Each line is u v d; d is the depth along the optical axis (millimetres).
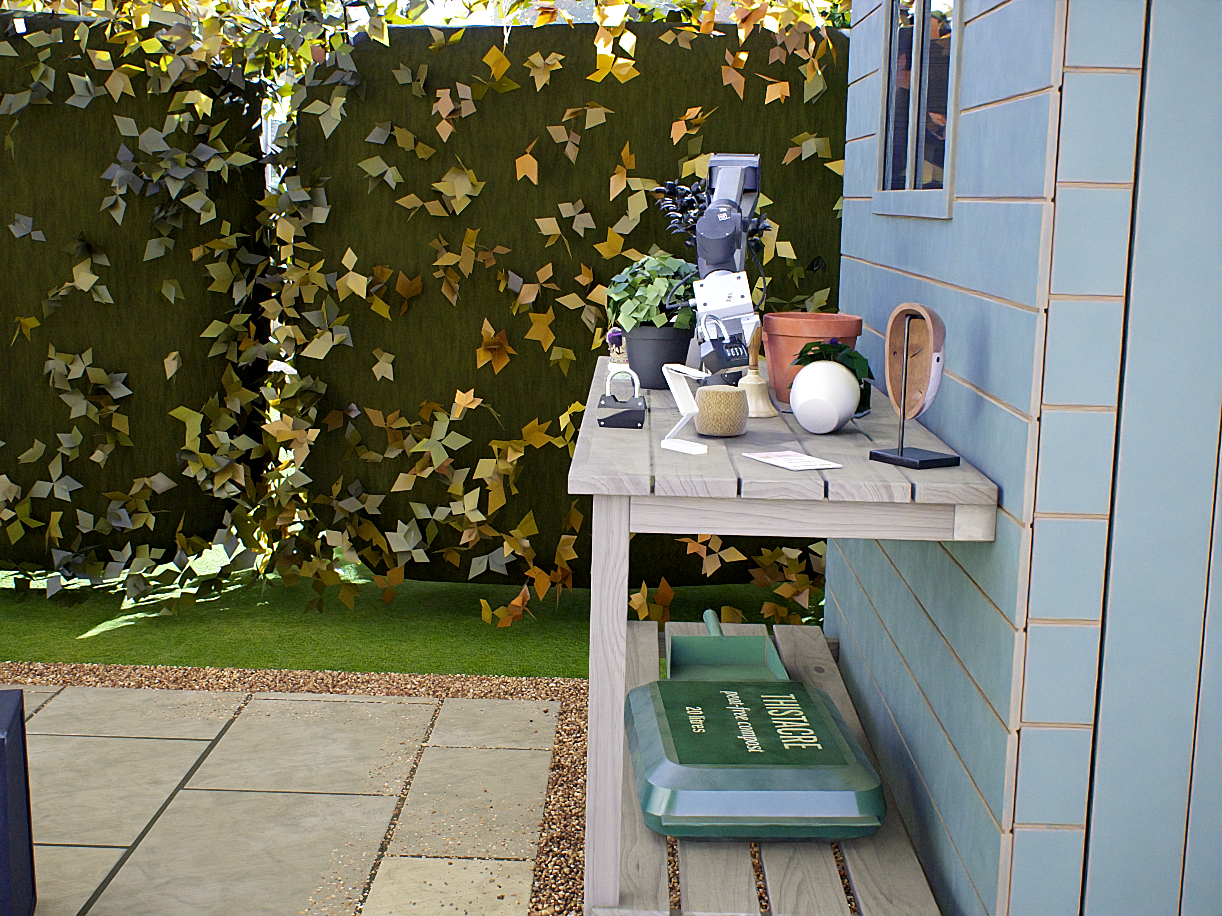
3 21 4506
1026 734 1905
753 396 2525
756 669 3142
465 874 2953
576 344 4503
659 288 2785
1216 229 1808
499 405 4557
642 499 2001
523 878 2943
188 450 4514
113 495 4557
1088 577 1874
